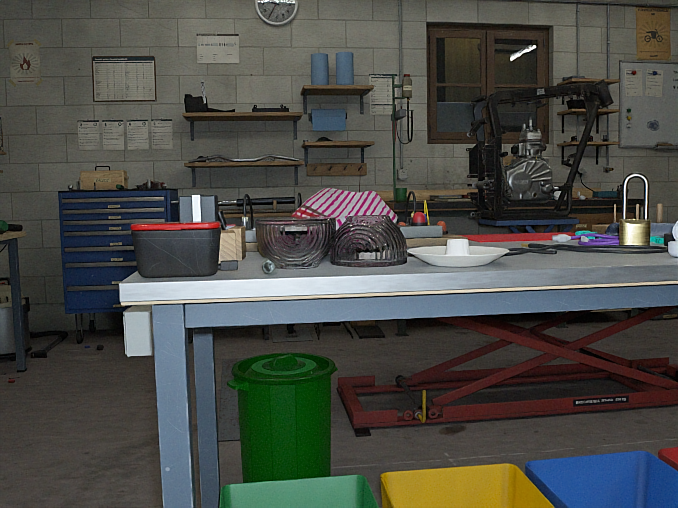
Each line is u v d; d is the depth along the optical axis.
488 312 0.875
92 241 4.068
